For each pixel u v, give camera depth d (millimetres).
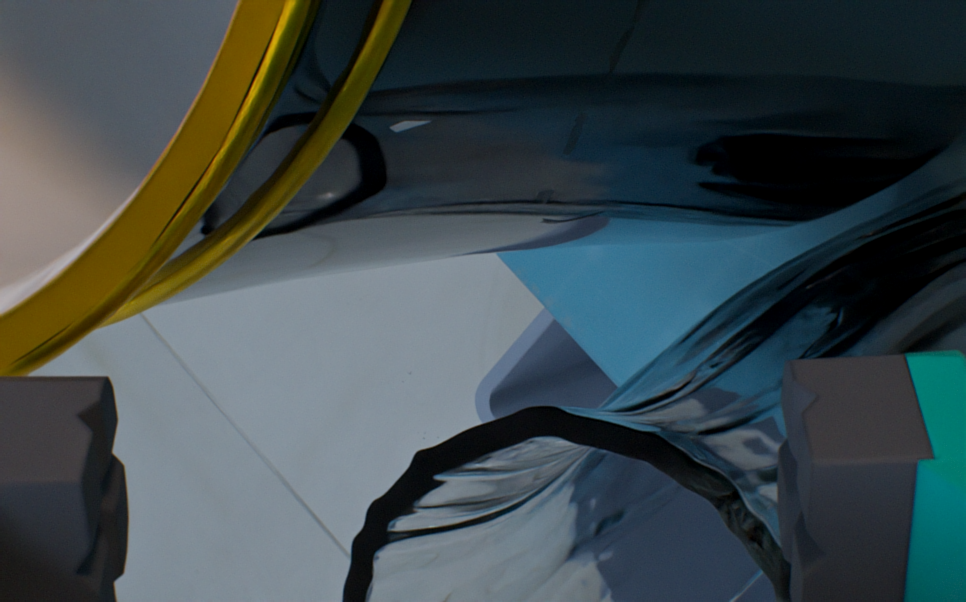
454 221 254
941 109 335
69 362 1737
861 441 178
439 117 220
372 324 1602
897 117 326
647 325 496
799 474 183
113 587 189
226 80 181
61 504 177
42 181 277
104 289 190
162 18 338
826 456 176
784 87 286
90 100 306
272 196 206
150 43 331
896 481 176
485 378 1146
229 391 1670
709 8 253
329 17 190
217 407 1677
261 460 1665
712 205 317
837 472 176
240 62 180
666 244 491
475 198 248
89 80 310
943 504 173
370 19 197
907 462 176
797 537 186
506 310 1549
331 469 1638
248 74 180
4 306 198
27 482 176
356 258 251
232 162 183
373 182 222
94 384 187
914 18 303
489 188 248
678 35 251
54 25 312
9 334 196
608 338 501
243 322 1654
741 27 263
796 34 276
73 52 312
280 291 1634
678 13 247
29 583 181
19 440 181
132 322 1702
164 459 1708
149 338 1697
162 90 323
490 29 216
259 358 1652
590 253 500
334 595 1654
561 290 505
